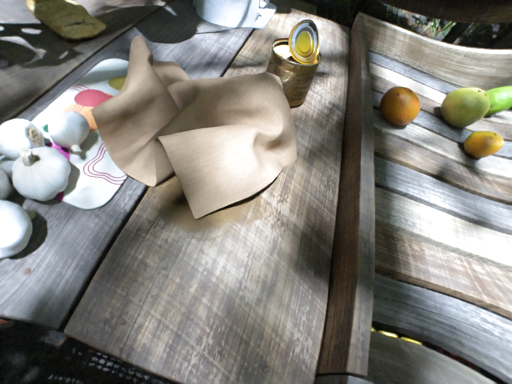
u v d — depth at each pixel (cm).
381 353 25.9
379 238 34.4
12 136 24.8
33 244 23.9
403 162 44.5
